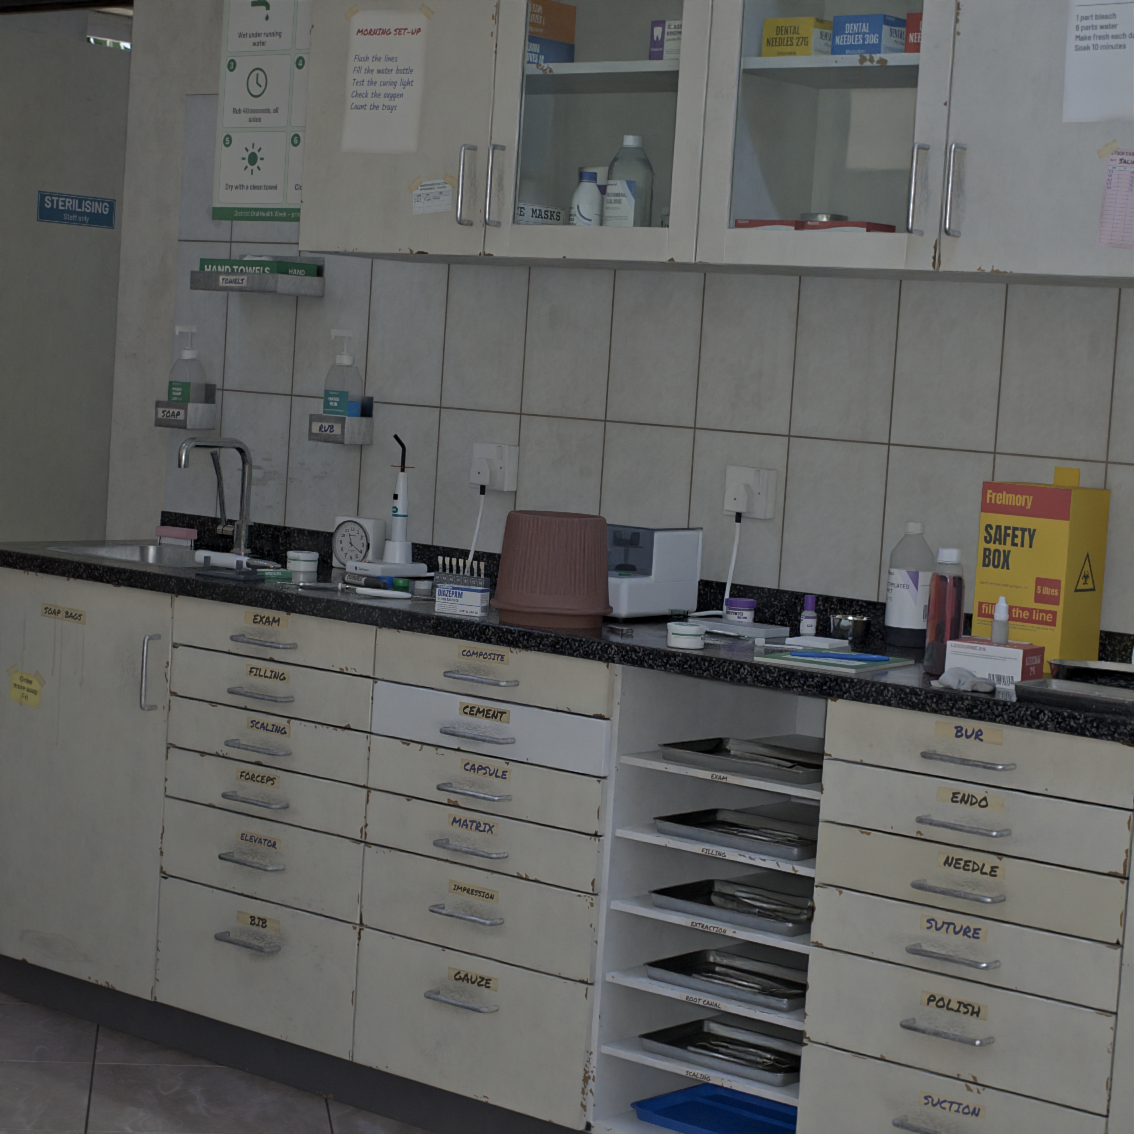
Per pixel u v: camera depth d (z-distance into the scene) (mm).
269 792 4508
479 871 4202
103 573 4747
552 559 4138
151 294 5449
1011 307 4141
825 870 3775
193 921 4639
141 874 4725
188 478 5376
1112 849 3479
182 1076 4606
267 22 5202
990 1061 3605
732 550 4499
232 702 4563
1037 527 3943
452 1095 4341
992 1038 3598
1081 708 3520
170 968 4681
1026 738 3560
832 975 3770
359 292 5055
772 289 4435
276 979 4506
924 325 4244
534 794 4124
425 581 4693
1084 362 4060
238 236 5268
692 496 4552
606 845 4056
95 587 4790
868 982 3731
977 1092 3619
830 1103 3776
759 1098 4224
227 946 4584
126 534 5513
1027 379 4125
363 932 4370
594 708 4043
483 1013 4202
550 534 4138
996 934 3595
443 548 4915
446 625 4211
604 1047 4080
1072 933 3520
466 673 4211
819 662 3831
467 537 4888
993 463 4168
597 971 4073
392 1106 4430
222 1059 4698
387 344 5010
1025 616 3959
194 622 4621
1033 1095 3562
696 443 4544
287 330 5183
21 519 6438
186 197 5364
